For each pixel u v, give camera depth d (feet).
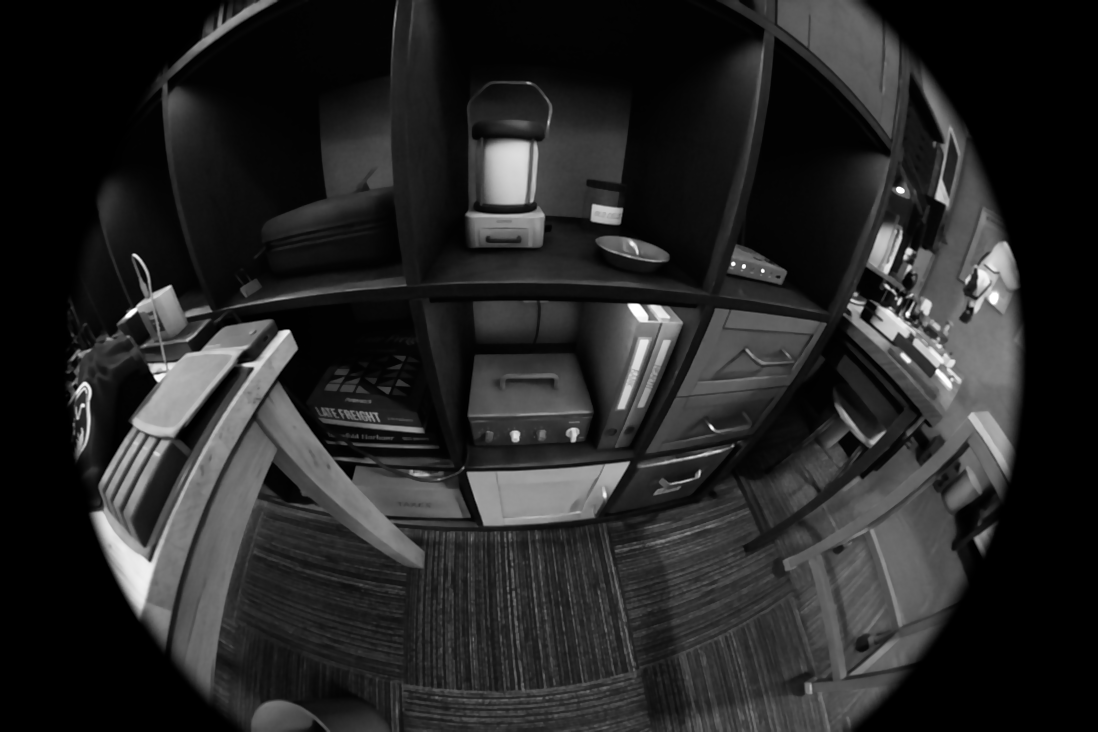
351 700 0.791
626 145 1.591
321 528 2.049
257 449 0.606
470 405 1.590
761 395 1.541
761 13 0.283
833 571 1.659
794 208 1.313
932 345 1.008
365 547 2.040
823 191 1.033
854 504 2.283
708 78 0.682
